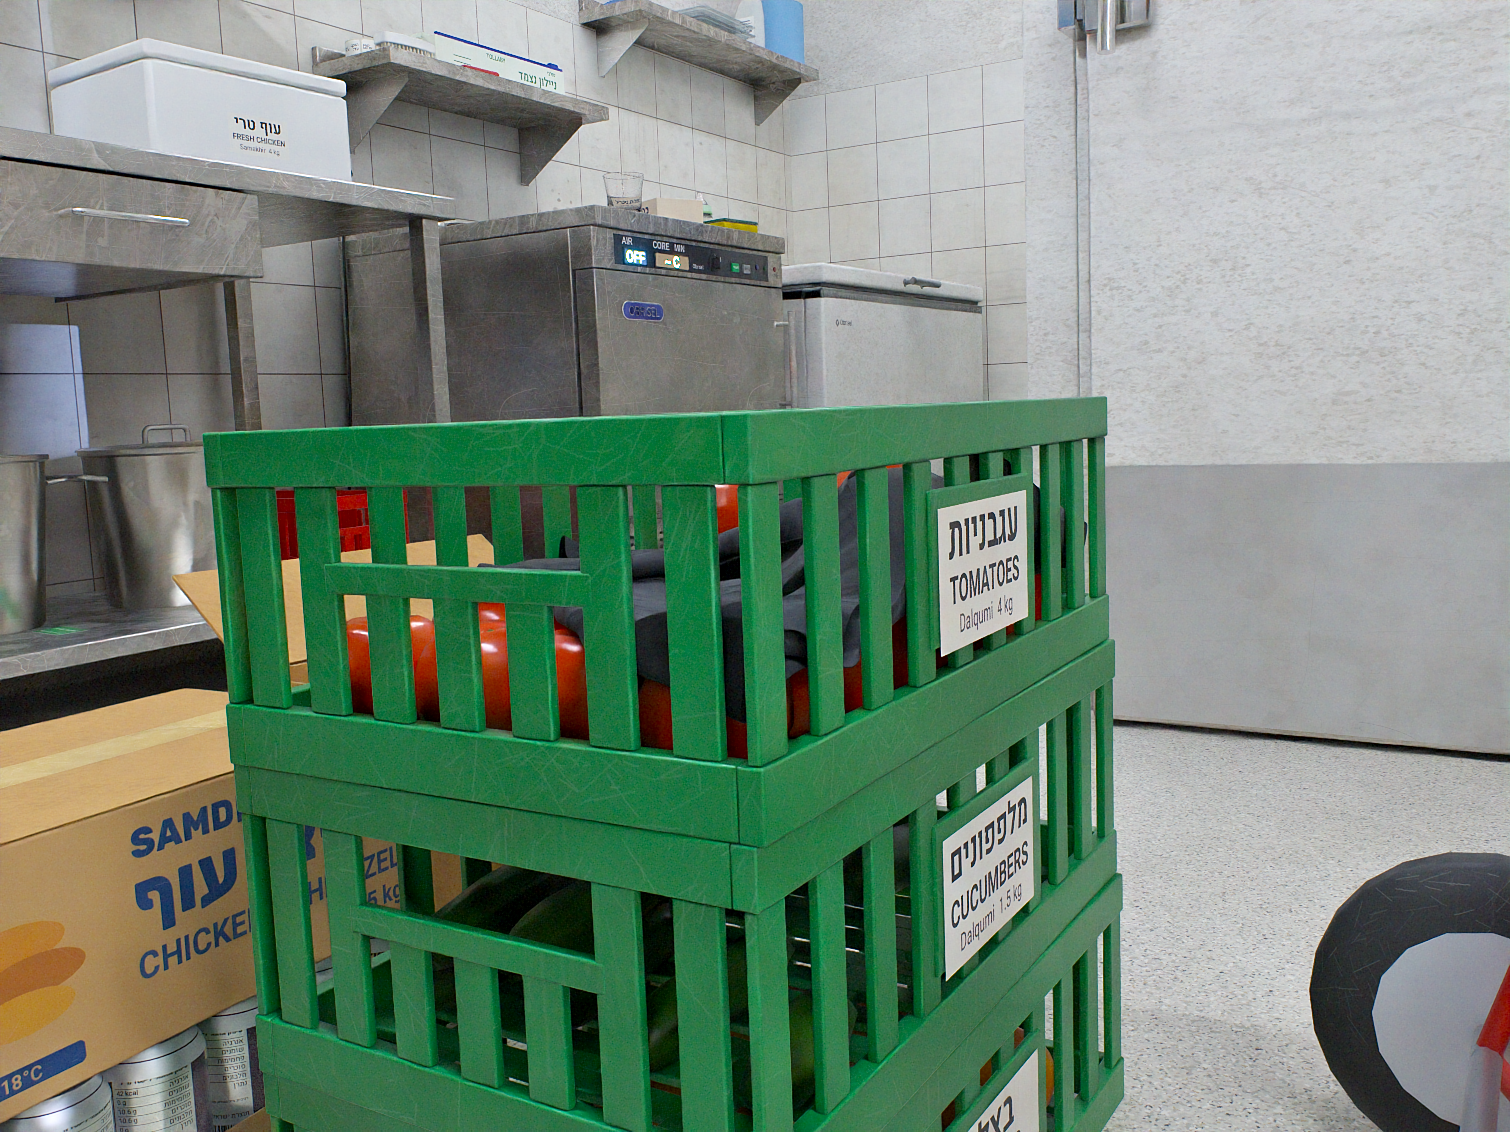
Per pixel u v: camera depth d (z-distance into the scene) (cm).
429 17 330.5
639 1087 53.0
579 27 380.4
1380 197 164.9
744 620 47.8
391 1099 61.0
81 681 256.3
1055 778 78.0
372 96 302.1
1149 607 186.0
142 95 223.9
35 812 75.2
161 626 205.2
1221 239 175.4
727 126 448.2
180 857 79.5
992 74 441.8
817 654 52.0
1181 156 176.8
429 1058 59.5
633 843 51.5
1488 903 75.9
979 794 67.4
